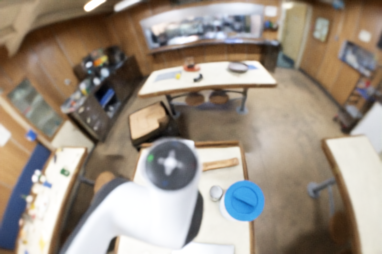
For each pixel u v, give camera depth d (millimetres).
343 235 339
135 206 147
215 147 807
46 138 1144
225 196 399
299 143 1390
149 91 1492
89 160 1941
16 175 758
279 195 1079
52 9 673
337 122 1381
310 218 799
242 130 1750
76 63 1800
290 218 888
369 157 379
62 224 1085
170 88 1428
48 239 466
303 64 2457
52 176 897
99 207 133
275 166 1300
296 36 2240
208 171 711
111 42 2721
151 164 135
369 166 348
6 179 599
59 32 1223
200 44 2564
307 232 724
